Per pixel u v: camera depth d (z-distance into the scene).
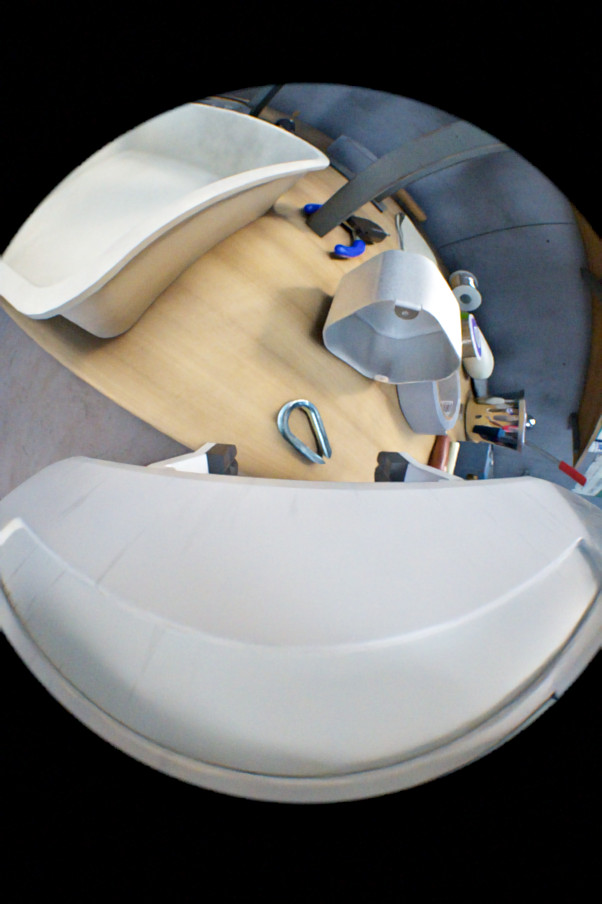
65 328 0.053
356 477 0.192
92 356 0.069
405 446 0.237
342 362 0.167
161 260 0.053
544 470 0.707
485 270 0.277
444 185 0.136
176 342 0.098
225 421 0.121
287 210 0.116
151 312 0.085
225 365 0.117
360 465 0.193
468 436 0.396
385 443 0.212
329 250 0.147
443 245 0.292
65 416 0.502
